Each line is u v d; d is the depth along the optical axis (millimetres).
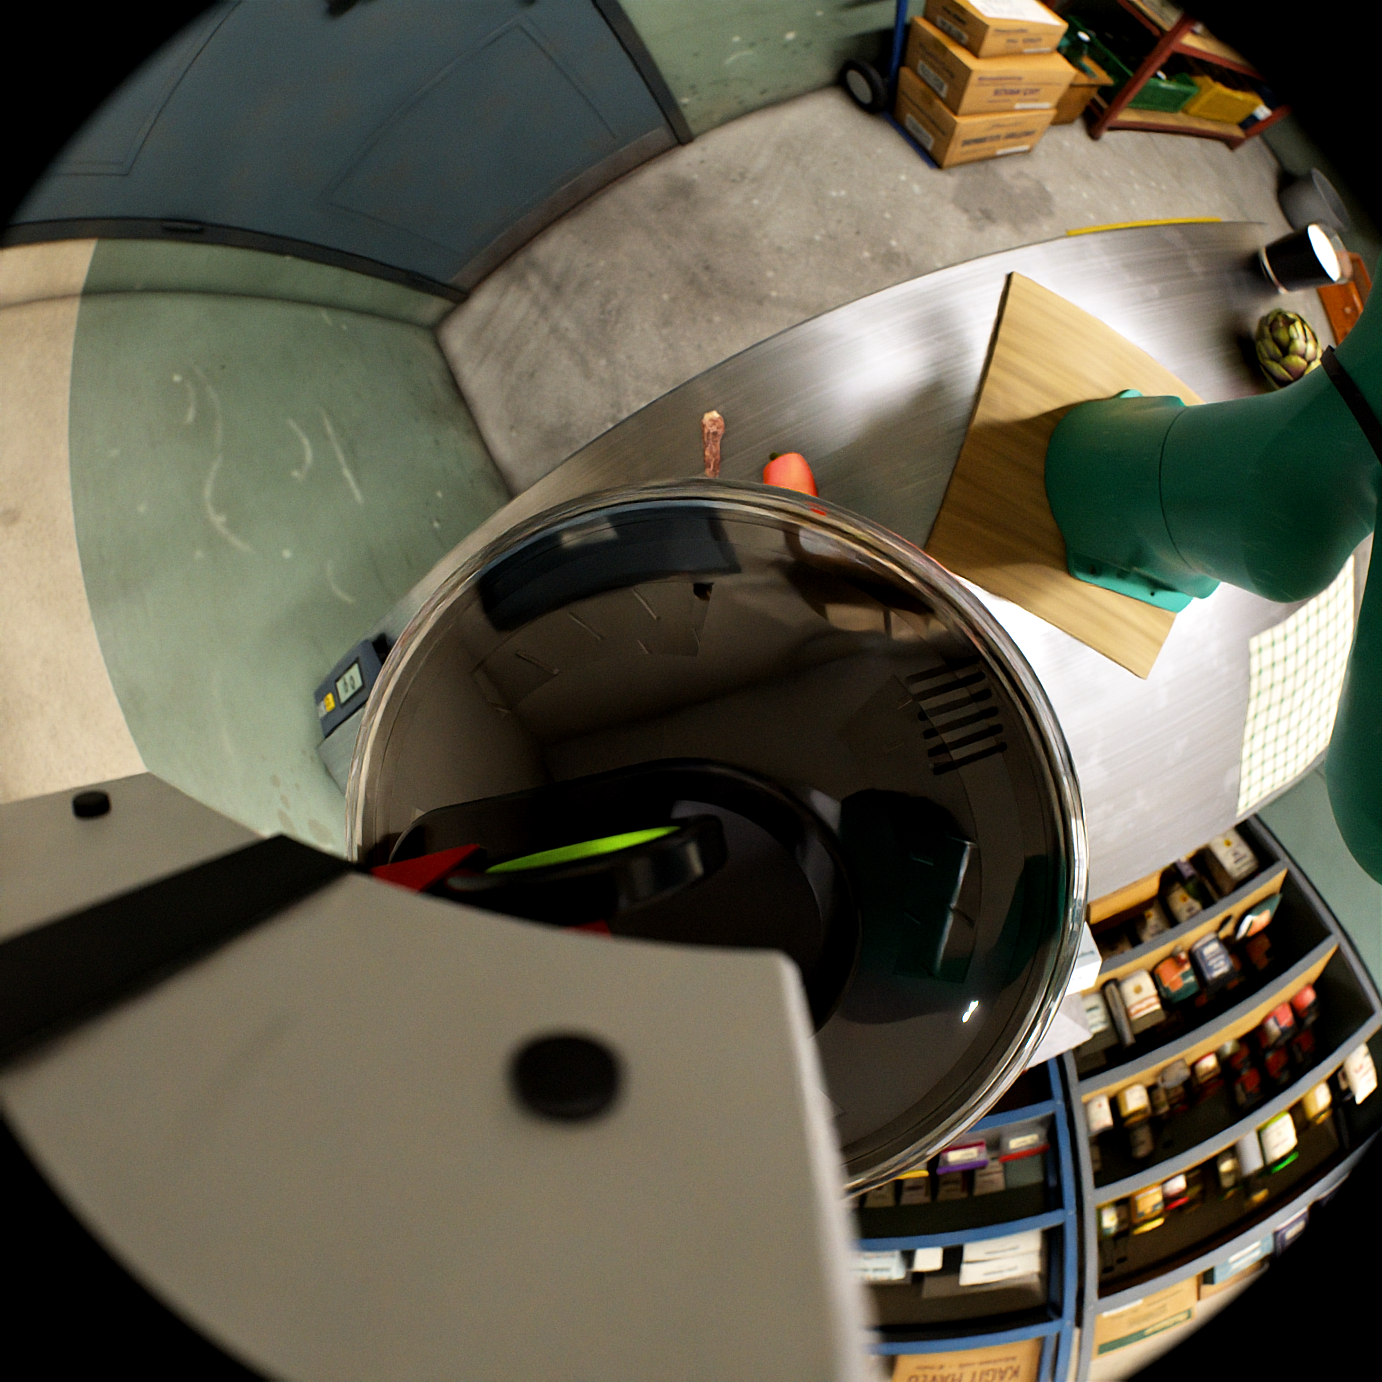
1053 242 209
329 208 481
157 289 289
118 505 324
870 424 331
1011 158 570
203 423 482
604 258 1027
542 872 58
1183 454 140
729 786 106
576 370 1188
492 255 1004
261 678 564
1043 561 322
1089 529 264
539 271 1076
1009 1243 351
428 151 494
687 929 109
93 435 251
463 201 721
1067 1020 582
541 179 772
